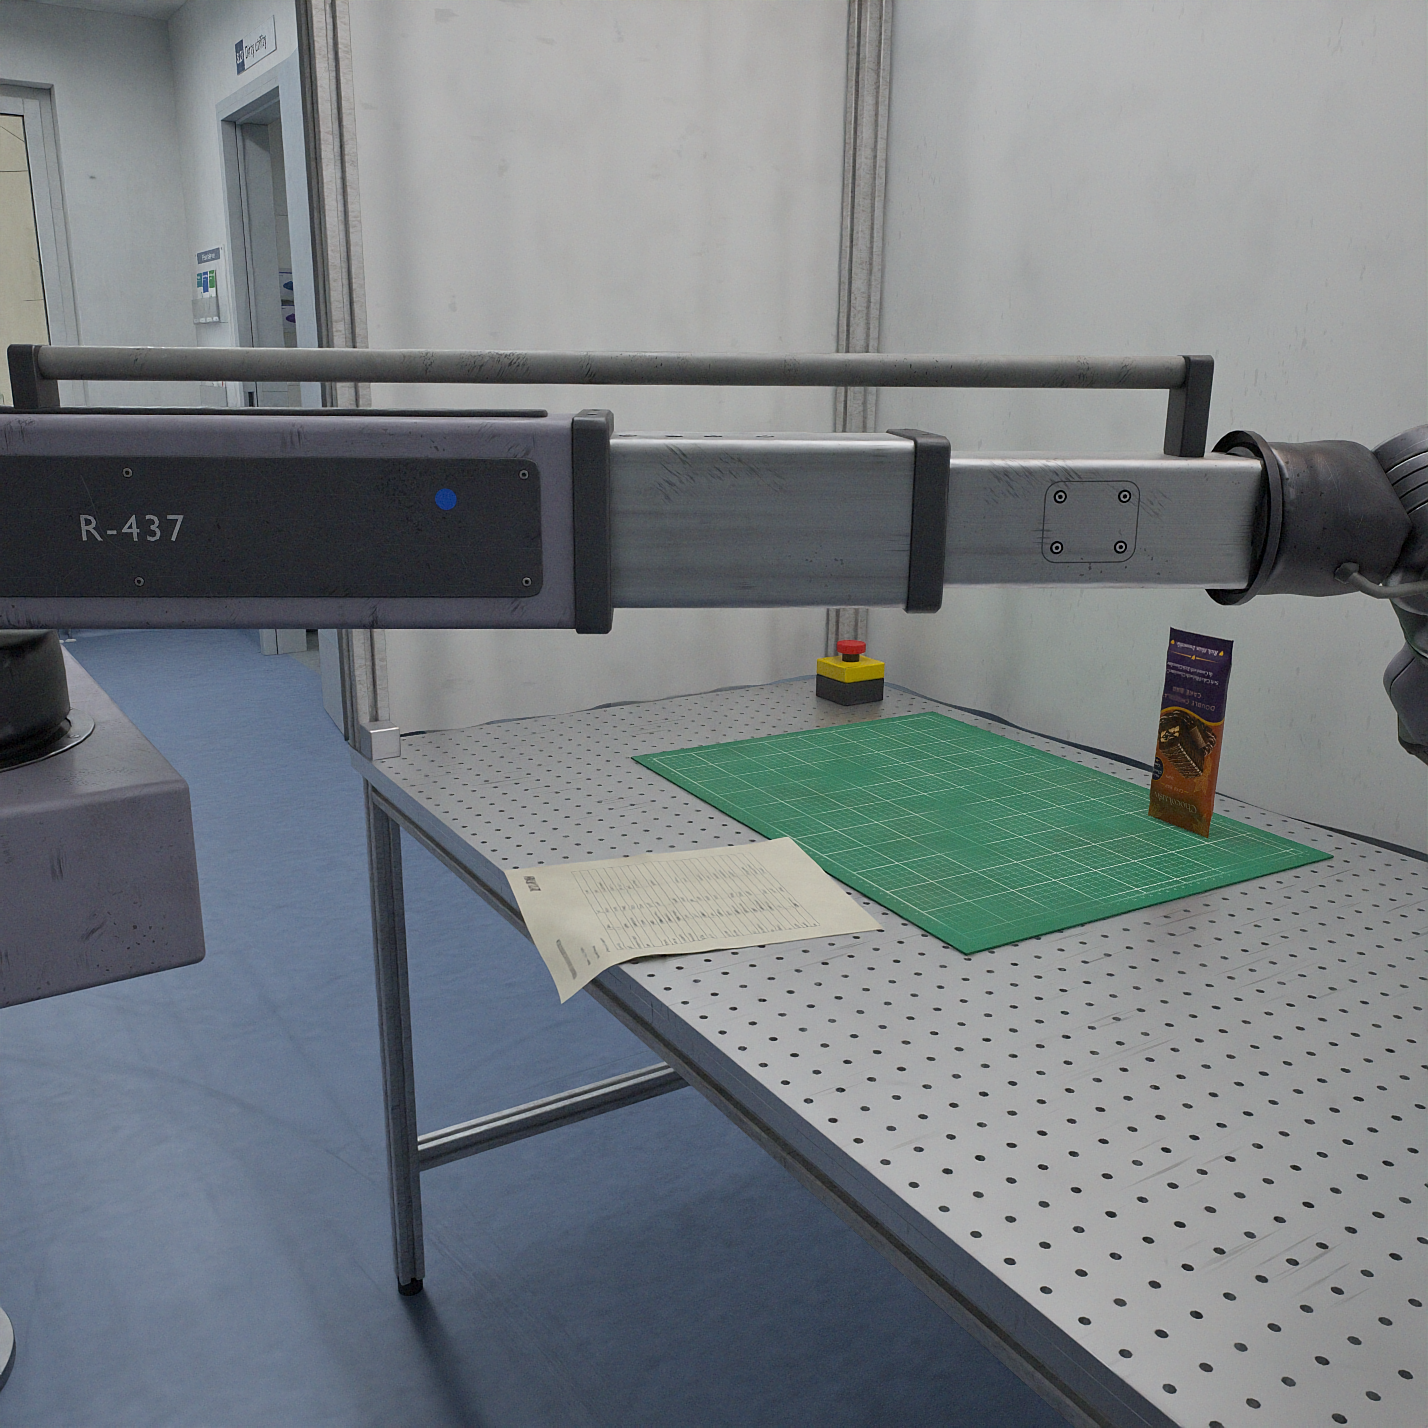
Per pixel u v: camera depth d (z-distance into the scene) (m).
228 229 5.110
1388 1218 0.713
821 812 1.345
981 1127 0.795
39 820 0.548
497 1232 1.886
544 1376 1.619
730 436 0.599
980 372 0.599
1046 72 1.509
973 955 1.027
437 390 1.537
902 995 0.961
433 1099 2.224
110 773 0.586
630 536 0.581
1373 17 1.174
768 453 0.574
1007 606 1.685
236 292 5.162
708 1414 1.563
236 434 0.554
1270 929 1.080
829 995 0.960
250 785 3.855
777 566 0.587
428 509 0.565
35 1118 2.158
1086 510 0.595
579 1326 1.703
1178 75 1.364
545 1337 1.684
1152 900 1.130
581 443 0.559
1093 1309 0.643
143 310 5.714
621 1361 1.644
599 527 0.569
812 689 1.863
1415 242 1.176
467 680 1.641
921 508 0.581
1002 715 1.719
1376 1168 0.758
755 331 1.752
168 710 4.669
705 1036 0.900
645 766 1.497
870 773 1.475
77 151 5.443
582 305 1.617
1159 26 1.374
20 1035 2.422
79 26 5.347
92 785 0.570
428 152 1.470
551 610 0.580
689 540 0.582
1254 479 0.595
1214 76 1.325
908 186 1.733
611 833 1.286
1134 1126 0.798
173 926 0.590
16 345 0.575
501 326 1.566
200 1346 1.663
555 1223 1.907
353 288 1.417
